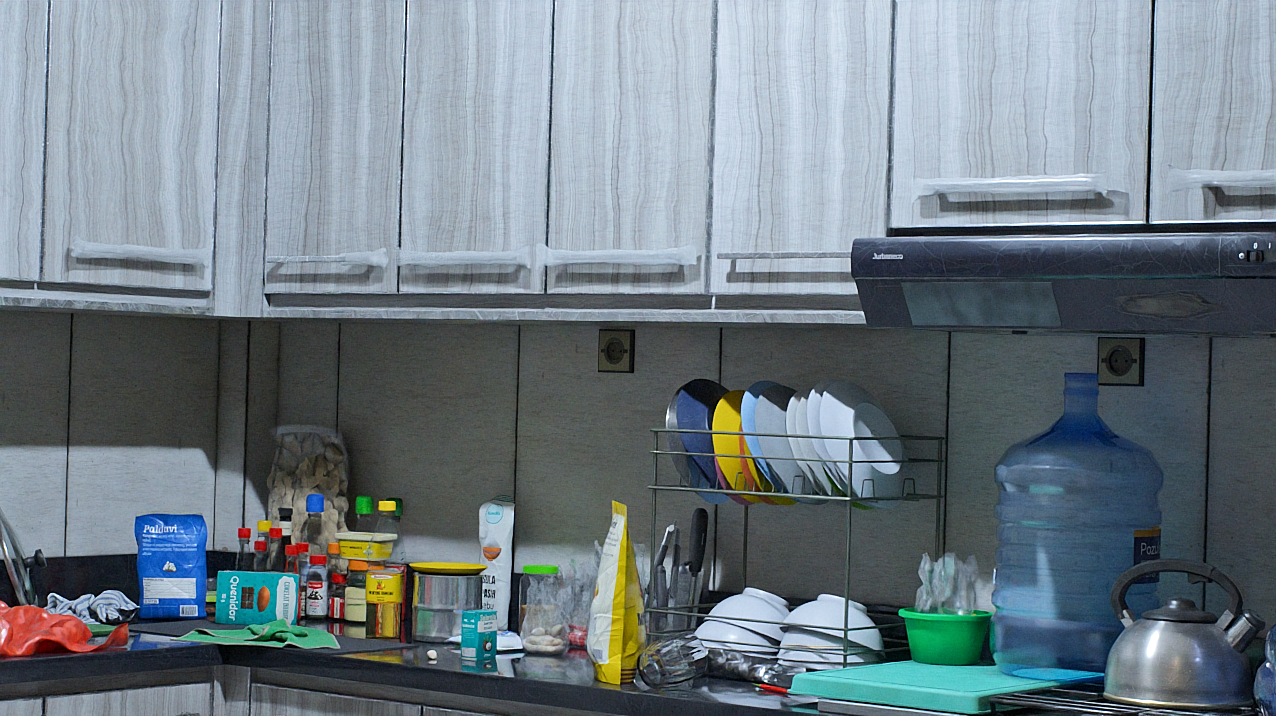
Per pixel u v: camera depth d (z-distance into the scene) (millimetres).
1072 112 4159
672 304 4666
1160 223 4061
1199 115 4024
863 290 4265
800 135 4479
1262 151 3959
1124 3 4107
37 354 5348
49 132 4921
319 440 5574
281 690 4844
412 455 5494
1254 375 4338
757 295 4553
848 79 4421
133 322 5541
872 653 4526
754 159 4537
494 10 4911
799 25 4485
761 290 4522
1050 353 4573
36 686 4614
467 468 5399
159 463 5604
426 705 4630
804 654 4495
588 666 4677
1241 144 3980
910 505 4741
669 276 4645
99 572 5454
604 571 4457
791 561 4899
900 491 4581
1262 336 4222
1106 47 4124
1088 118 4141
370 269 5093
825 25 4452
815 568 4865
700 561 4890
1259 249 3821
